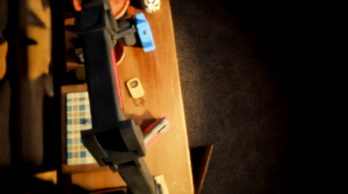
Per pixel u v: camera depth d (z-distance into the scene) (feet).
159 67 2.851
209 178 4.999
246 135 5.124
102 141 1.524
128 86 2.808
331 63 5.312
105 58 1.506
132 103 2.791
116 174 2.662
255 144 5.084
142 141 1.591
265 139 5.088
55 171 2.752
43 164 2.564
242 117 5.203
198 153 5.096
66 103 2.438
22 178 2.521
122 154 1.503
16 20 2.864
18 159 2.622
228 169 5.017
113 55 1.628
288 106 5.187
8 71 2.909
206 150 4.825
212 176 4.999
